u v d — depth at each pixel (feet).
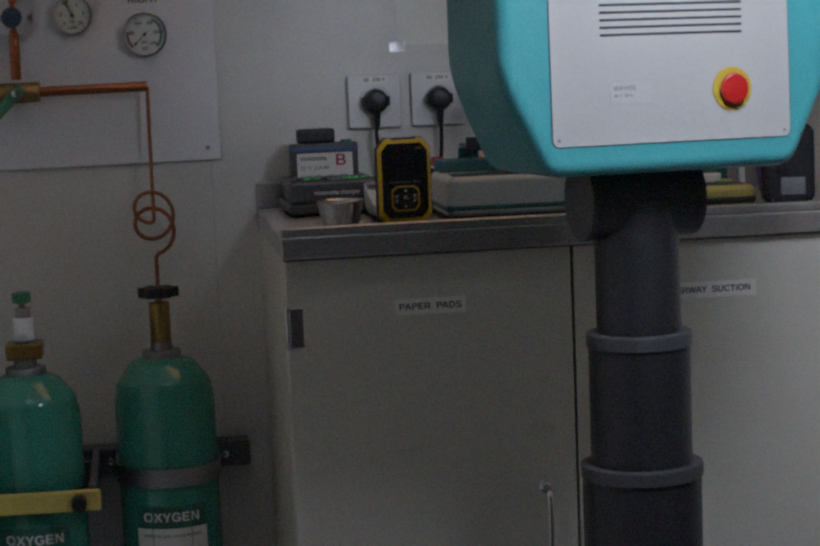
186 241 9.882
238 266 9.933
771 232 8.510
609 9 6.659
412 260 8.379
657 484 7.060
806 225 8.527
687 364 7.142
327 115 9.900
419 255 8.381
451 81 9.920
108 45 9.686
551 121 6.645
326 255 8.262
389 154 8.487
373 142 9.948
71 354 9.874
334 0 9.834
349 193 9.219
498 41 6.580
